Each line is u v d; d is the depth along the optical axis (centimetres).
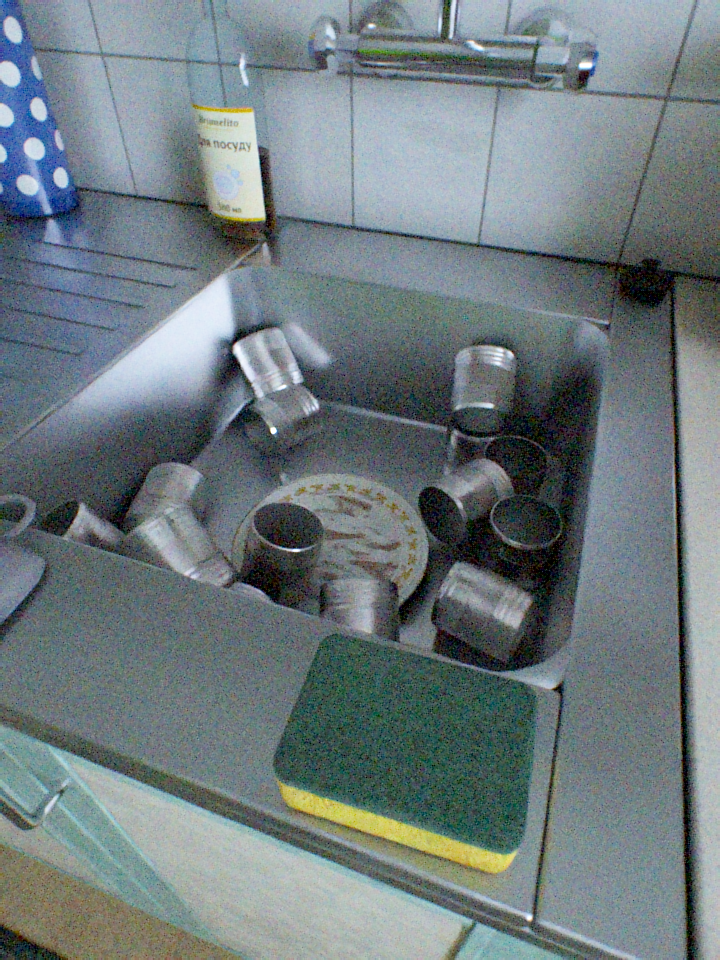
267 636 29.9
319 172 67.3
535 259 64.1
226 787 24.7
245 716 26.9
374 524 56.2
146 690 27.7
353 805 21.7
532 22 51.6
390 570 51.9
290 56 60.6
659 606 31.5
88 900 93.6
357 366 66.7
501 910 21.8
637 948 20.9
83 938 90.1
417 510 58.9
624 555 34.0
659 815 24.1
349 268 61.9
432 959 39.0
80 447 47.3
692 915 21.9
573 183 59.5
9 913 92.2
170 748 25.8
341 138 64.1
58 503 46.4
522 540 54.9
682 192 57.0
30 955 88.0
